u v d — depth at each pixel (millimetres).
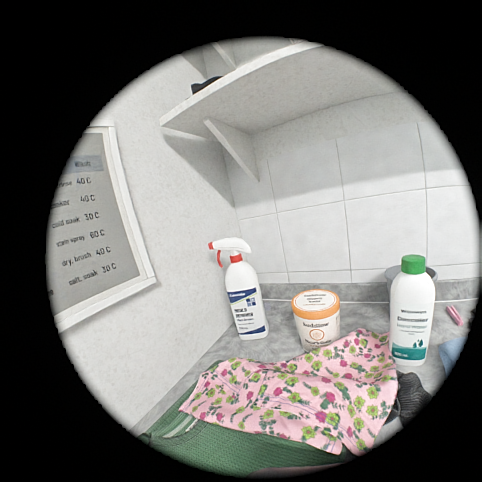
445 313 409
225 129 439
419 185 416
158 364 366
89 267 260
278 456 196
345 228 524
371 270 528
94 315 273
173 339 405
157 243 390
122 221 311
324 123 464
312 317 370
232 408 283
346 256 546
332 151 477
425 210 426
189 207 474
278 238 619
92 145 259
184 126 403
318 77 308
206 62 528
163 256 401
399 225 463
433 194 408
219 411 282
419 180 413
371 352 369
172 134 430
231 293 467
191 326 454
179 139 450
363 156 450
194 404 320
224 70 517
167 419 302
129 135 334
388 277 418
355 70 285
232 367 357
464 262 413
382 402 242
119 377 293
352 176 476
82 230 253
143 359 339
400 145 407
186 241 459
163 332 385
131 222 321
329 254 565
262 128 517
